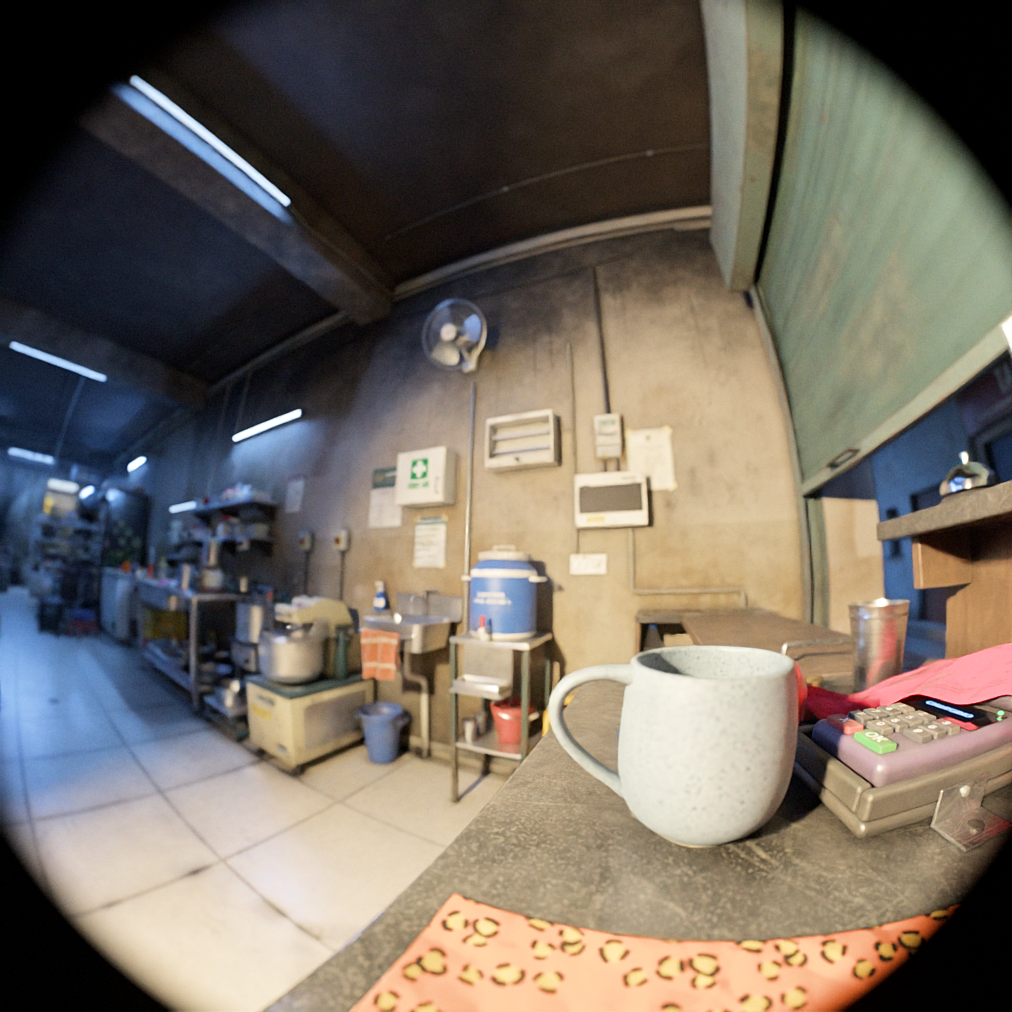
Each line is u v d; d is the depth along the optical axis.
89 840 0.558
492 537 1.937
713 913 0.088
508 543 1.897
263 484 2.870
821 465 0.980
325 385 2.720
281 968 0.449
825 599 1.078
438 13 0.747
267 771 1.441
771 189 0.899
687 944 0.075
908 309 0.429
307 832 1.059
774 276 1.119
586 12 0.733
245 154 1.225
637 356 1.771
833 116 0.390
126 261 1.731
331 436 2.574
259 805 1.152
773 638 0.667
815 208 0.656
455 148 1.518
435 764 1.792
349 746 1.898
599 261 1.937
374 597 2.186
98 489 5.886
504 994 0.063
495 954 0.080
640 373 1.753
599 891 0.112
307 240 1.758
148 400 3.989
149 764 1.159
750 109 0.573
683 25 0.706
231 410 3.407
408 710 1.982
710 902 0.094
